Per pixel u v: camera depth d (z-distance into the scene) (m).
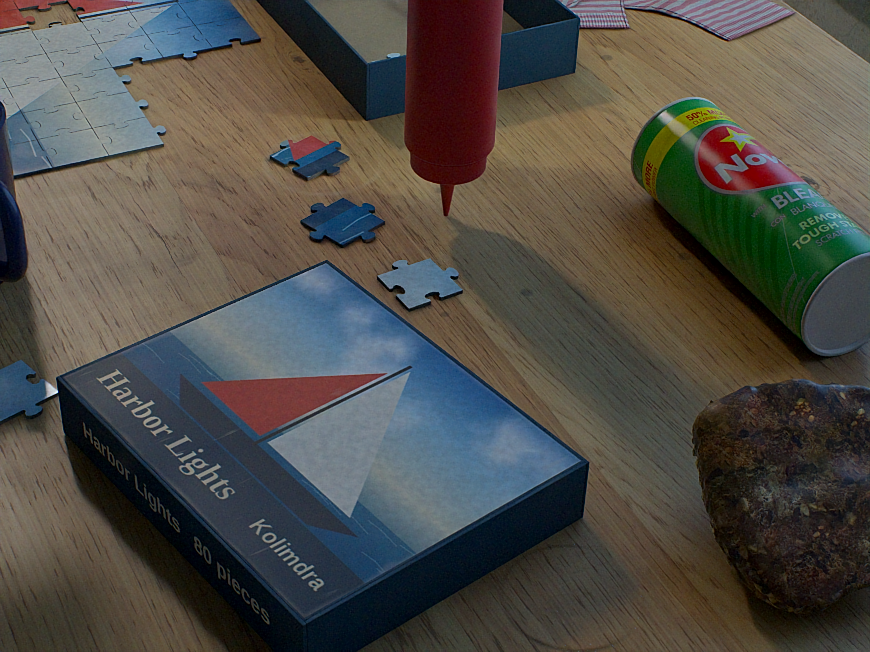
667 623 0.749
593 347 0.907
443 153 0.947
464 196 1.022
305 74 1.136
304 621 0.696
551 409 0.864
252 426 0.791
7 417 0.842
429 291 0.939
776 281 0.893
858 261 0.868
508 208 1.013
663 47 1.183
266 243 0.975
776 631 0.747
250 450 0.778
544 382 0.882
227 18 1.192
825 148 1.080
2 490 0.803
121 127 1.069
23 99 1.093
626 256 0.976
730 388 0.883
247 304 0.867
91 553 0.772
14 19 1.180
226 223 0.990
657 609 0.755
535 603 0.756
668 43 1.188
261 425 0.792
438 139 0.942
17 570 0.762
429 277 0.949
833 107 1.123
